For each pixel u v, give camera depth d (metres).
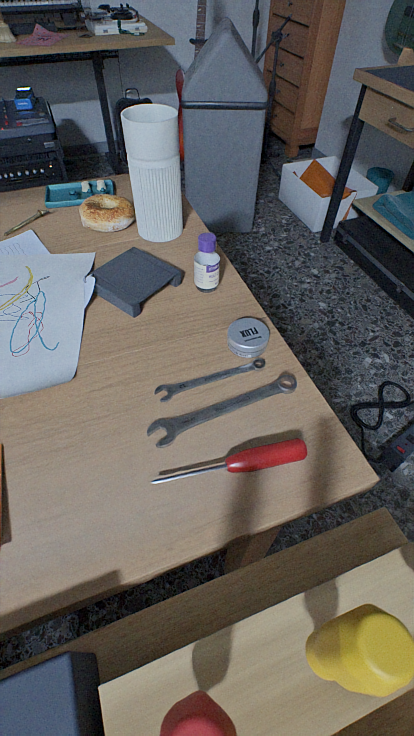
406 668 0.140
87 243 0.625
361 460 0.381
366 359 1.492
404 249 1.760
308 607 0.258
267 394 0.424
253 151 1.723
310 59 2.259
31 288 0.546
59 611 0.303
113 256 0.602
